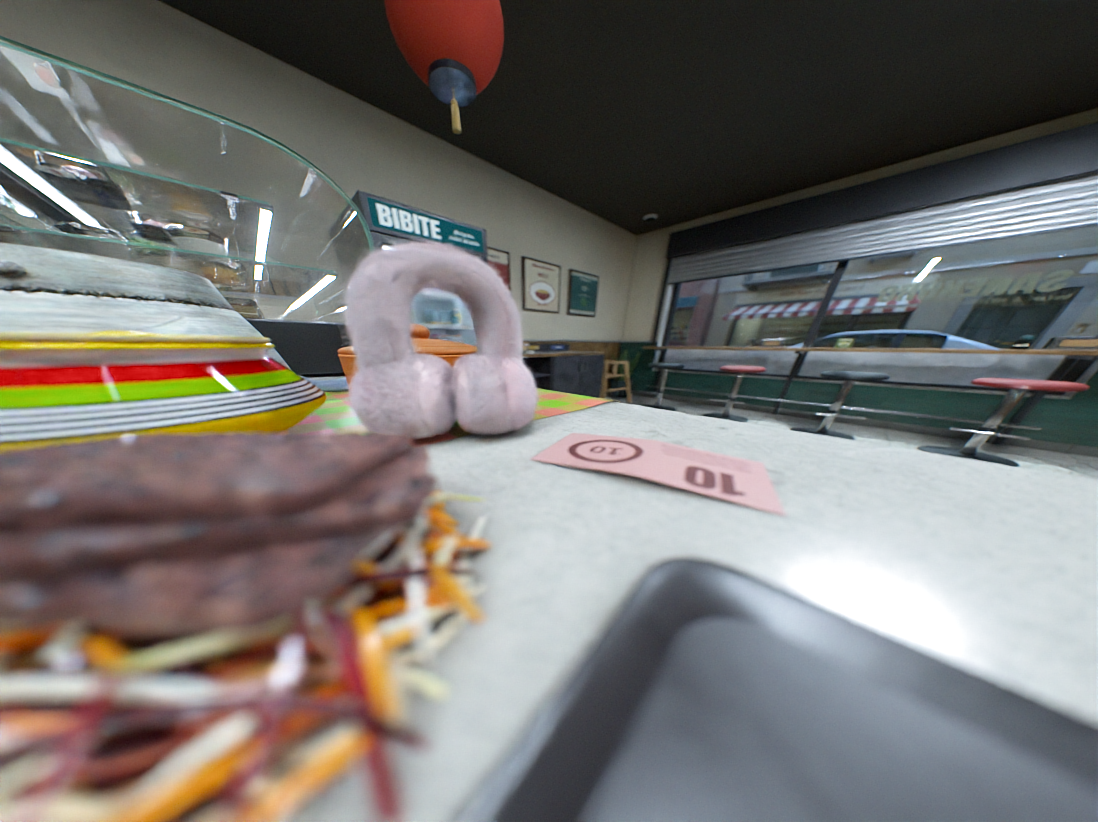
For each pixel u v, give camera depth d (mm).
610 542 107
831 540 108
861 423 2563
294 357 569
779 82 1402
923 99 1495
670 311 3496
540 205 2417
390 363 183
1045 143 1615
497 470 167
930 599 83
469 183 1997
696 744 51
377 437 100
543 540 108
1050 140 1604
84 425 125
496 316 221
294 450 78
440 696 59
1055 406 1899
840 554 101
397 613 68
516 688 61
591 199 2543
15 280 195
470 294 209
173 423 140
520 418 208
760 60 1294
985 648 70
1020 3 1074
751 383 3051
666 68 1333
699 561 90
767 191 2399
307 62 1311
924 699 58
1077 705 59
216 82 1215
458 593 72
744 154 1933
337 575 52
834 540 108
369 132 1576
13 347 117
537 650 69
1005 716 54
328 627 58
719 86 1425
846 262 2402
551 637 72
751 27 1159
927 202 1931
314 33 1188
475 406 189
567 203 2587
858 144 1833
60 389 125
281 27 1166
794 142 1817
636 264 3490
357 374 182
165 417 139
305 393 203
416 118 1635
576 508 128
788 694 59
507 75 1370
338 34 1191
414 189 1801
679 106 1545
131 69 1087
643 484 151
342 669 53
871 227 2166
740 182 2267
